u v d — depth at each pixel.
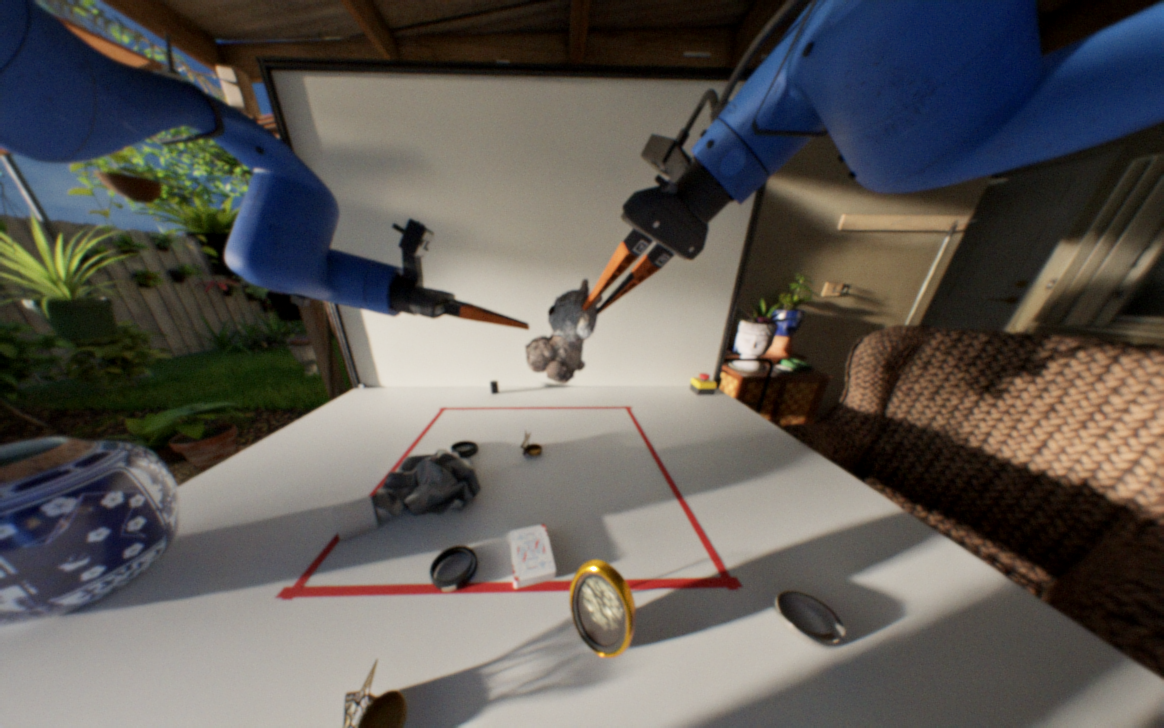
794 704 0.295
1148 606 0.512
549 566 0.419
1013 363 0.921
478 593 0.397
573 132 0.846
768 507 0.550
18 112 0.147
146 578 0.414
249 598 0.389
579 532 0.494
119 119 0.171
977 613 0.376
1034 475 0.859
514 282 1.004
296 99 0.802
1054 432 0.844
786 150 0.228
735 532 0.495
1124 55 0.132
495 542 0.474
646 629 0.357
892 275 1.995
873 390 1.120
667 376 1.158
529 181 0.890
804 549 0.465
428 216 0.920
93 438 2.144
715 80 0.806
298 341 3.266
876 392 1.118
